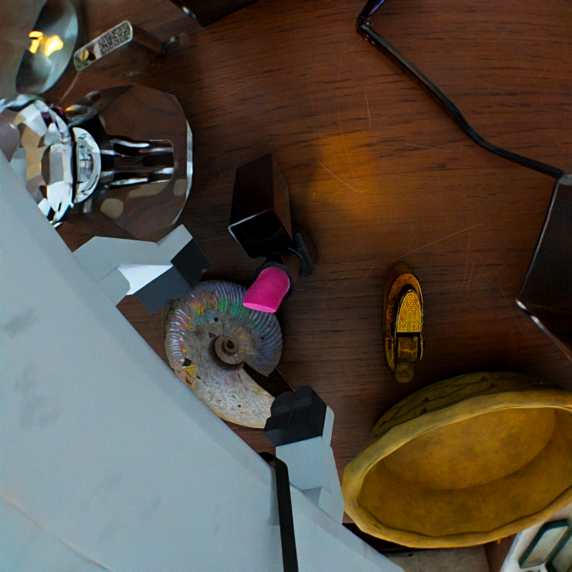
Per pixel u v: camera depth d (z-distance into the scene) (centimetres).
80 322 5.4
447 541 19.9
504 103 16.7
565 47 14.8
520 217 18.3
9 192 5.0
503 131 17.1
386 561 9.6
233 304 20.8
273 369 21.6
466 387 19.0
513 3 14.7
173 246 9.7
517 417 20.9
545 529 54.0
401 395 22.6
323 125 18.8
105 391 5.3
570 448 19.0
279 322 22.4
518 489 20.9
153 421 5.8
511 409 20.8
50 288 5.2
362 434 23.9
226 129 19.6
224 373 21.1
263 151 19.7
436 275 20.1
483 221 18.7
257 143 19.6
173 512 5.2
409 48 16.8
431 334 21.1
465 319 20.5
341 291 21.2
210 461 6.3
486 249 19.1
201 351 21.4
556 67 15.3
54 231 5.7
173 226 21.7
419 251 19.8
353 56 17.4
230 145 19.8
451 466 22.7
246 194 16.6
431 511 22.0
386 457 23.2
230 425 25.4
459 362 21.3
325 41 17.4
